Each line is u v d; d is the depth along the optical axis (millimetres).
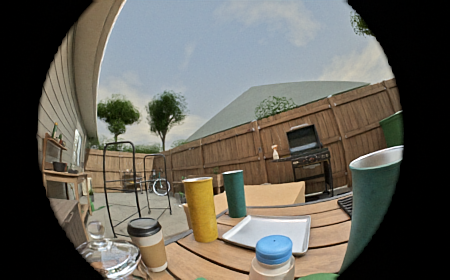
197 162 3495
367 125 1093
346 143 1338
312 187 1675
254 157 2460
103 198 2236
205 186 261
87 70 955
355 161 76
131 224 125
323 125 1716
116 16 564
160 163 4924
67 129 1045
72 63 624
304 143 1846
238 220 328
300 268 78
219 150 3079
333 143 1557
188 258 153
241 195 373
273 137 2314
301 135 1885
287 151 2067
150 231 125
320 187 1578
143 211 1905
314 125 1658
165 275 95
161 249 125
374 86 914
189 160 3722
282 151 2127
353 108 1314
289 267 52
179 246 196
